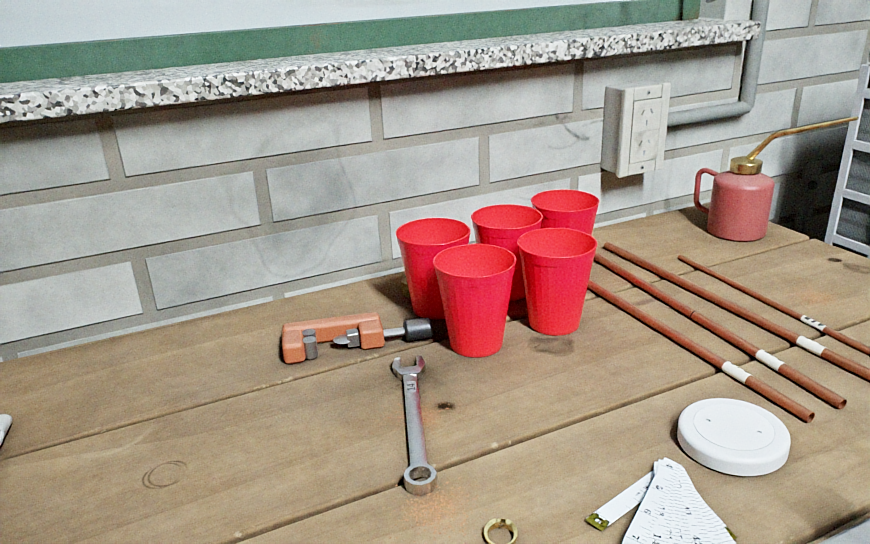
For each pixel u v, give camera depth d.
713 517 0.457
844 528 0.448
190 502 0.491
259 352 0.674
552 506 0.475
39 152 0.646
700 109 0.956
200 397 0.608
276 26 0.751
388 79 0.729
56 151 0.652
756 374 0.610
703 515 0.457
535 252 0.702
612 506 0.470
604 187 0.954
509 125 0.853
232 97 0.671
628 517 0.463
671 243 0.882
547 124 0.876
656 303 0.737
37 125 0.637
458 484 0.498
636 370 0.622
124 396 0.614
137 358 0.672
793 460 0.508
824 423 0.545
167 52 0.704
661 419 0.557
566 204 0.813
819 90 1.068
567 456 0.521
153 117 0.677
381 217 0.823
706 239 0.890
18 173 0.645
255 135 0.725
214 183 0.725
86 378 0.643
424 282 0.696
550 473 0.505
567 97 0.874
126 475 0.519
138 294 0.733
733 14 0.940
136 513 0.483
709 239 0.890
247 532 0.466
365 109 0.766
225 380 0.631
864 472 0.494
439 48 0.774
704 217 0.961
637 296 0.753
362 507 0.480
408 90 0.779
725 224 0.877
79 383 0.636
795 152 1.097
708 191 1.045
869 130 0.909
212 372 0.644
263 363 0.656
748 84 0.977
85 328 0.723
